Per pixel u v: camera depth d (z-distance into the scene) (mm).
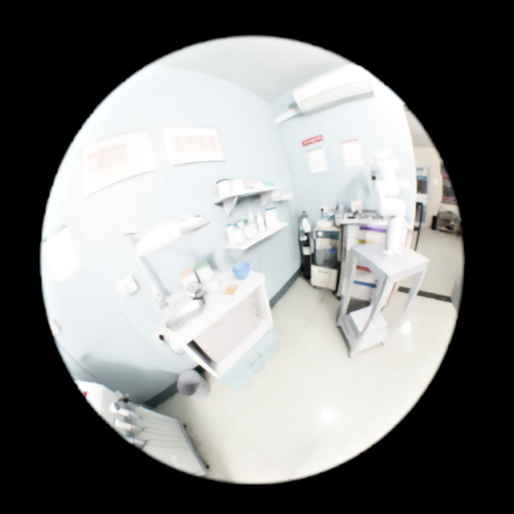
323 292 1507
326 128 853
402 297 855
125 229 470
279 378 777
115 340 424
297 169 1379
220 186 727
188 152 619
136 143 375
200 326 437
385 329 632
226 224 944
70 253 232
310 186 1378
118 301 463
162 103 364
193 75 369
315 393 580
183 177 651
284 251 1572
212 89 535
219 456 254
